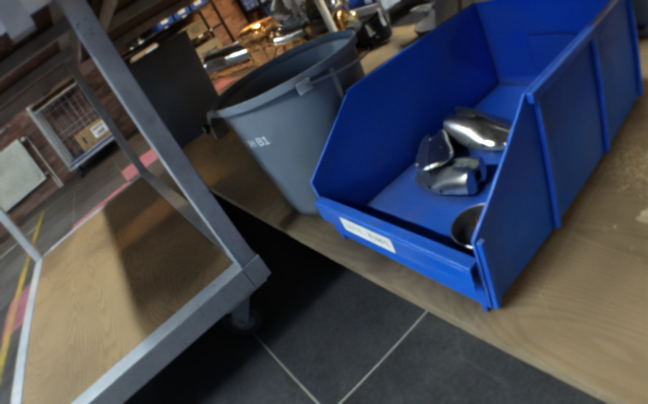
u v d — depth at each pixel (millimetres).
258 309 826
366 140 655
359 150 653
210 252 829
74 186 3902
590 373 310
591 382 303
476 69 759
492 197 365
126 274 949
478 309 435
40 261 1491
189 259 849
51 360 782
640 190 431
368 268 583
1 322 1758
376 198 686
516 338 381
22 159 4149
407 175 696
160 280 836
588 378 307
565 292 390
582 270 398
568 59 383
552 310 383
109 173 3335
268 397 699
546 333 367
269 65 839
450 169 575
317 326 791
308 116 624
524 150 379
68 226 2582
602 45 443
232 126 687
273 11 2212
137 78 1678
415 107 695
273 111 615
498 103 743
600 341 327
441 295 478
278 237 1134
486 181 579
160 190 1372
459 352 595
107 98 4660
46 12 658
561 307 380
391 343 675
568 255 424
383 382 619
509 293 429
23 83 1072
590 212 452
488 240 377
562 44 622
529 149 384
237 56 2527
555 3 585
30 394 707
